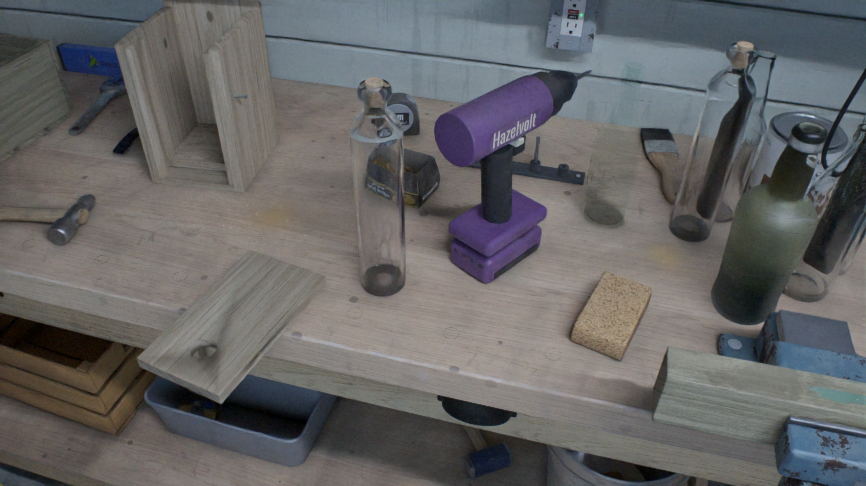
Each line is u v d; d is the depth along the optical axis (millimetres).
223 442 1406
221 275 880
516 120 747
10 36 1139
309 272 864
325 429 1472
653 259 913
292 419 1482
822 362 626
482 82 1223
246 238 939
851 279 884
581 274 888
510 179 819
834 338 680
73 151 1112
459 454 1427
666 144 1113
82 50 1306
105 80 1316
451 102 1251
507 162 794
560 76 813
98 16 1357
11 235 939
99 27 1371
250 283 847
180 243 929
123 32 1363
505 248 866
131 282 867
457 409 857
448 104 1245
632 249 929
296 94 1271
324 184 1042
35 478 1633
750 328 815
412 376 786
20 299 1021
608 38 1113
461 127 713
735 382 588
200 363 746
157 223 963
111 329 1001
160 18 979
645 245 936
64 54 1323
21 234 941
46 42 1117
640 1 1064
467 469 1381
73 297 877
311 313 829
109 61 1306
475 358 776
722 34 1060
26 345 1629
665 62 1112
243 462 1405
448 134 733
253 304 818
